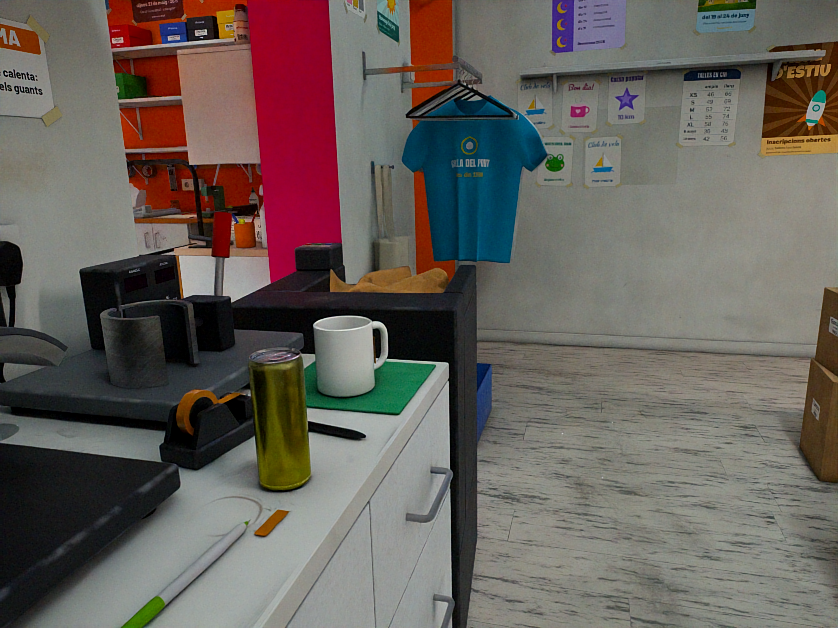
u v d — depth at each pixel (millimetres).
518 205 2764
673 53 3578
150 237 4121
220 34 4020
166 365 889
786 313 3744
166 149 4237
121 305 858
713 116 3598
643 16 3574
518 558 1936
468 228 2691
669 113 3656
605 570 1869
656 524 2096
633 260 3907
